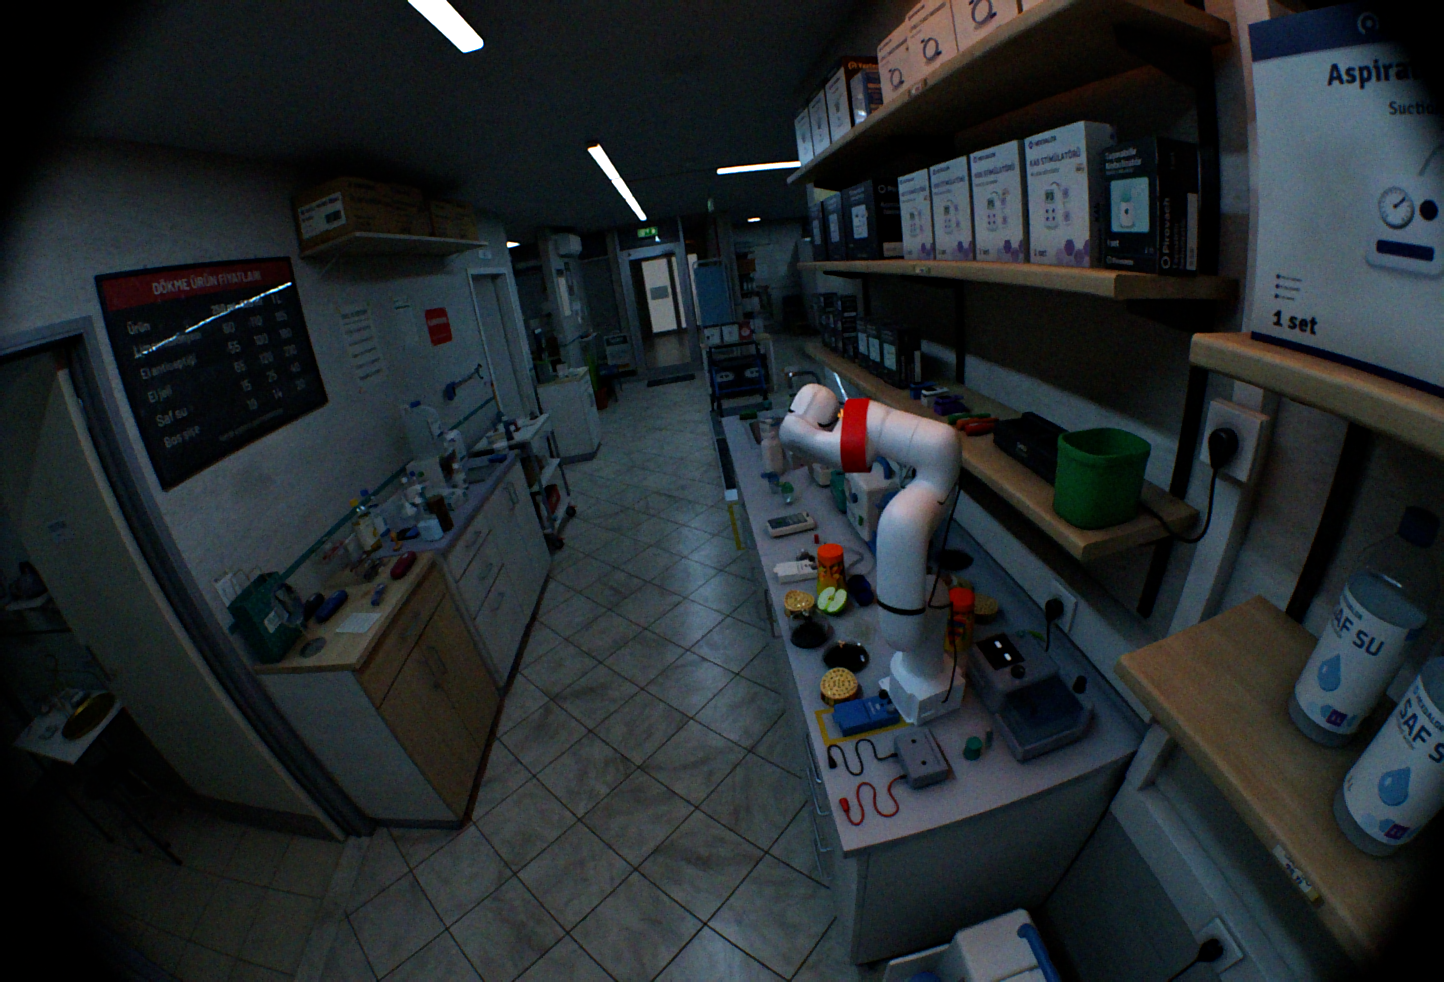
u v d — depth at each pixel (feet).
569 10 3.736
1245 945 1.320
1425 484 0.884
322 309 6.020
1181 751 2.170
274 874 4.276
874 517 4.826
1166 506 2.096
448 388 9.912
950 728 2.915
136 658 3.499
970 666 3.143
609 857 4.998
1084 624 2.837
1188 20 1.090
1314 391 0.767
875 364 4.852
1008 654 2.986
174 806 4.686
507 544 8.542
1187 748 1.235
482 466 9.017
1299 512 1.462
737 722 6.746
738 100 7.605
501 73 4.779
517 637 8.192
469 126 6.228
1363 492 1.149
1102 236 1.837
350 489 6.478
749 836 5.141
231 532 4.119
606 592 10.037
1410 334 0.566
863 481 4.815
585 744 6.598
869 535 4.908
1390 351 0.627
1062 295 2.842
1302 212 0.762
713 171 14.114
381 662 4.549
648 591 9.915
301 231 5.317
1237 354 0.975
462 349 11.034
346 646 4.296
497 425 12.187
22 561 3.197
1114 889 2.618
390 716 4.457
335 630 4.559
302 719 4.307
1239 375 0.983
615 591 10.037
